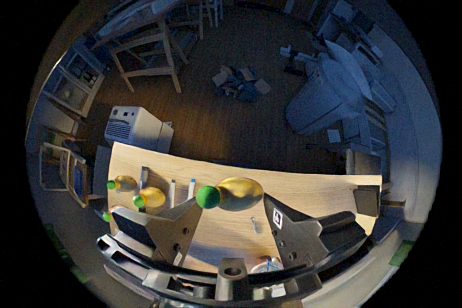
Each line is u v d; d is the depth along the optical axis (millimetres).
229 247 192
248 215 211
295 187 226
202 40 1302
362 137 772
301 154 1001
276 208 80
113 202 191
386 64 556
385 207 550
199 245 189
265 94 1119
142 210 185
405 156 421
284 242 60
